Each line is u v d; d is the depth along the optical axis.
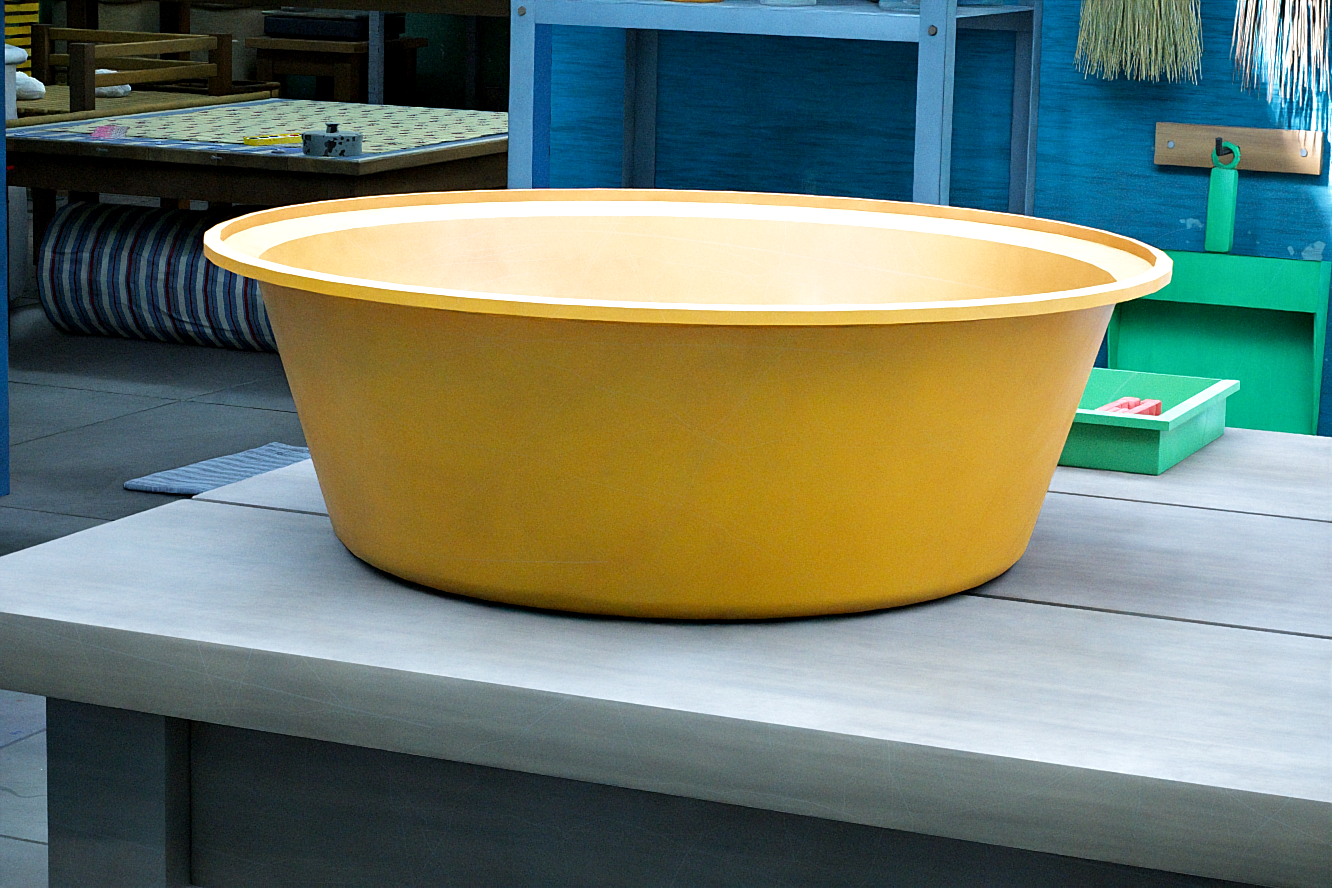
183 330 6.076
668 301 1.124
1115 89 3.740
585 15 3.616
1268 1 3.540
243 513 1.042
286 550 0.989
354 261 1.063
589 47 4.013
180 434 5.197
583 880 0.883
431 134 6.122
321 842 0.917
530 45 3.648
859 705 0.823
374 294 0.870
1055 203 3.792
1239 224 3.704
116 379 5.720
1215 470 1.163
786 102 3.915
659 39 3.972
